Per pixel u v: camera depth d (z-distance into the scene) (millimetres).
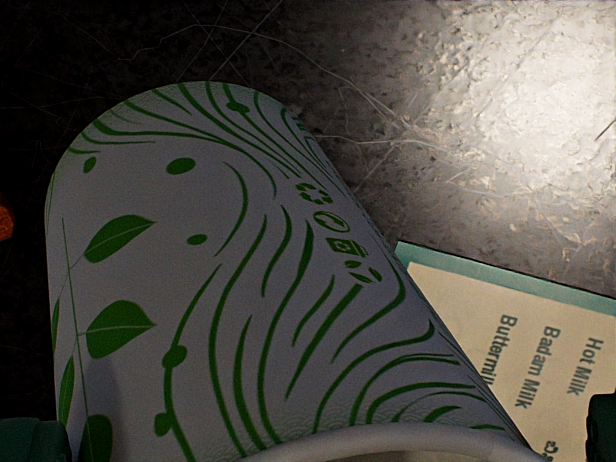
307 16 427
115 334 275
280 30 428
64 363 289
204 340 261
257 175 298
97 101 435
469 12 427
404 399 247
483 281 454
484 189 445
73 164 322
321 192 301
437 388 254
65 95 434
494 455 242
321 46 430
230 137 309
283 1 425
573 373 465
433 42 430
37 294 456
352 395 246
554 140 440
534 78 433
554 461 475
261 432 241
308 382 248
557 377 465
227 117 315
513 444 244
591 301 457
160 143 309
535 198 446
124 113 322
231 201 290
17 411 469
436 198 446
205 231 284
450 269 453
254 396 248
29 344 461
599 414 252
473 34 429
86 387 275
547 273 454
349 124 438
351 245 286
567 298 456
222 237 281
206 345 260
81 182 315
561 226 449
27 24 427
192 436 246
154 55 430
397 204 446
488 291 455
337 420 241
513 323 459
